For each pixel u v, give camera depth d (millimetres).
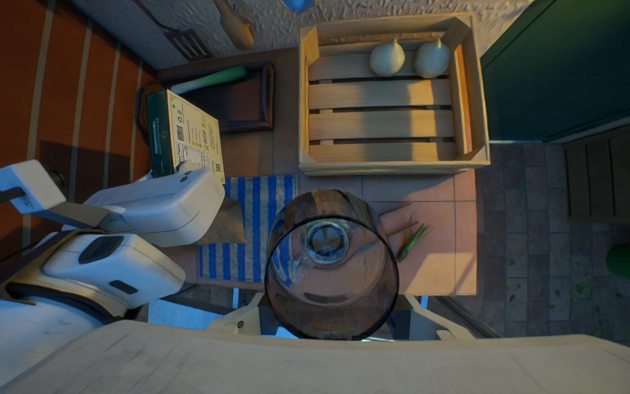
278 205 466
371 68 420
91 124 383
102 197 228
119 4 354
